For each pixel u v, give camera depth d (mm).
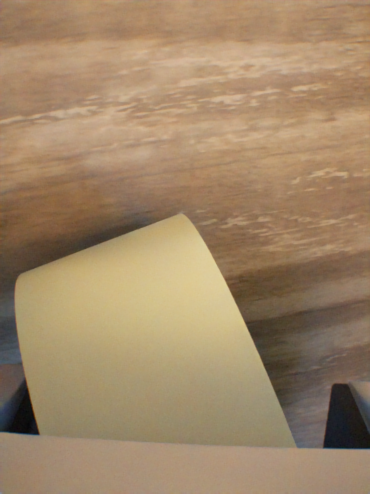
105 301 66
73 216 98
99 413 59
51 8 87
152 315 64
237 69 95
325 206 105
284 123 99
